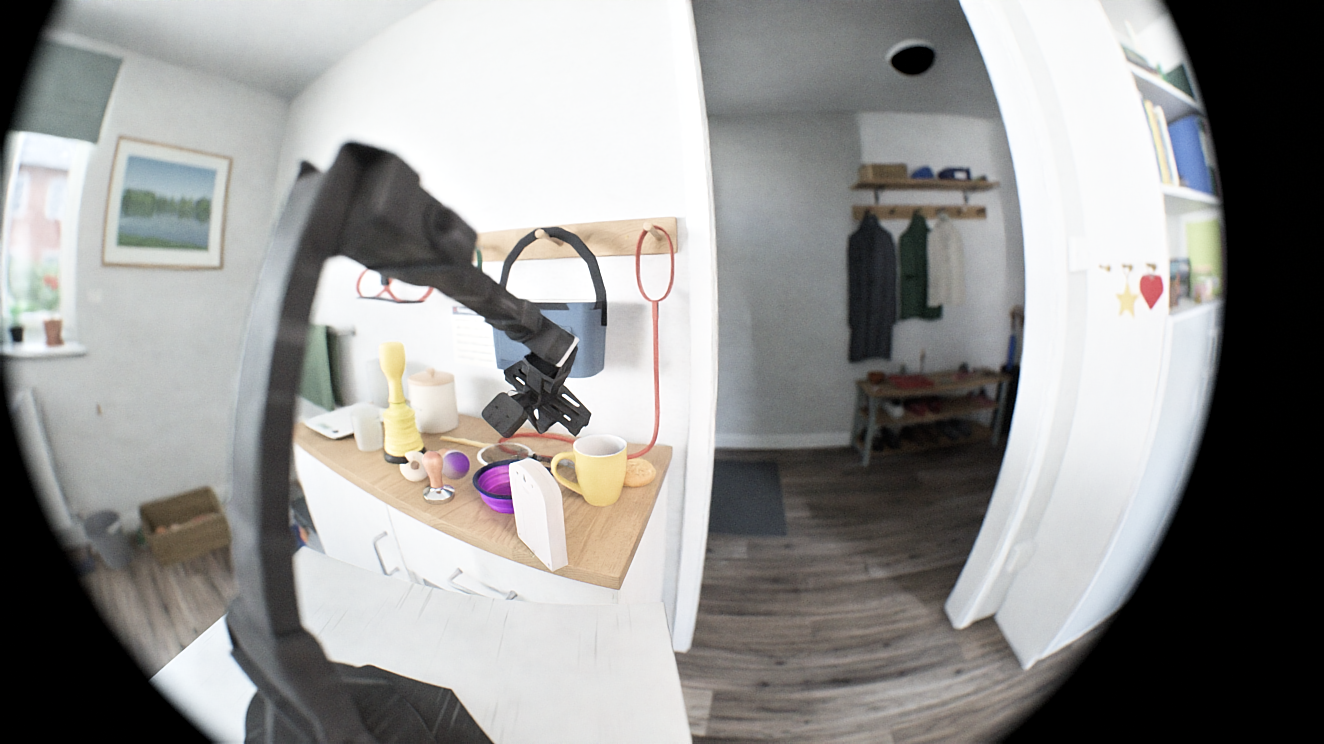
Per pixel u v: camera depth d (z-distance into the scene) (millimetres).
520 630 239
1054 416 410
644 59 798
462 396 949
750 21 1263
